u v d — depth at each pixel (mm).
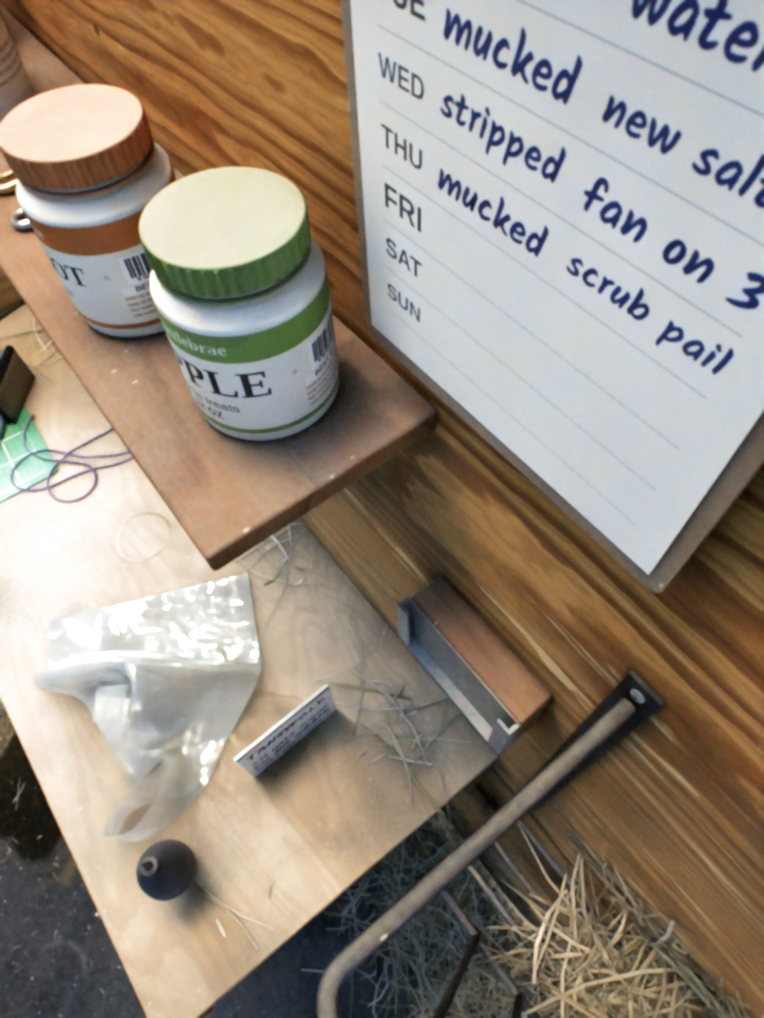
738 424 211
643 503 273
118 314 434
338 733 810
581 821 661
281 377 360
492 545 466
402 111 260
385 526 651
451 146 248
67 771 795
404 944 1409
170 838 753
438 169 262
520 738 675
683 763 410
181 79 459
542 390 287
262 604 904
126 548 956
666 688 377
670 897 569
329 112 333
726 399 209
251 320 325
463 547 513
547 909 706
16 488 1014
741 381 201
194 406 423
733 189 171
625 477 273
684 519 257
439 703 826
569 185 213
